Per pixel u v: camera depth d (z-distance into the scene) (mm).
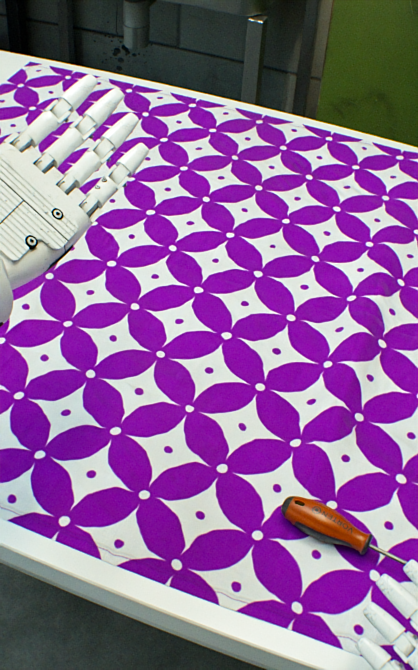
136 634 1278
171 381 733
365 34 1165
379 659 498
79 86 535
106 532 621
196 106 1074
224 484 658
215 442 687
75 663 1236
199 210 912
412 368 757
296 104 1965
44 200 482
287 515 621
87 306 795
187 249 863
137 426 695
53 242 473
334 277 842
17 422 691
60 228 480
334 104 1268
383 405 724
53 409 704
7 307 435
